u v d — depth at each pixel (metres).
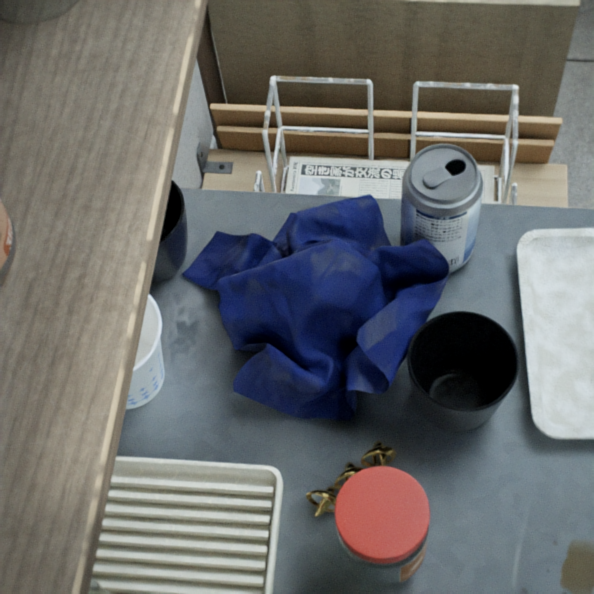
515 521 0.806
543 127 1.357
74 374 0.447
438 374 0.861
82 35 0.541
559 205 1.387
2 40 0.543
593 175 1.929
